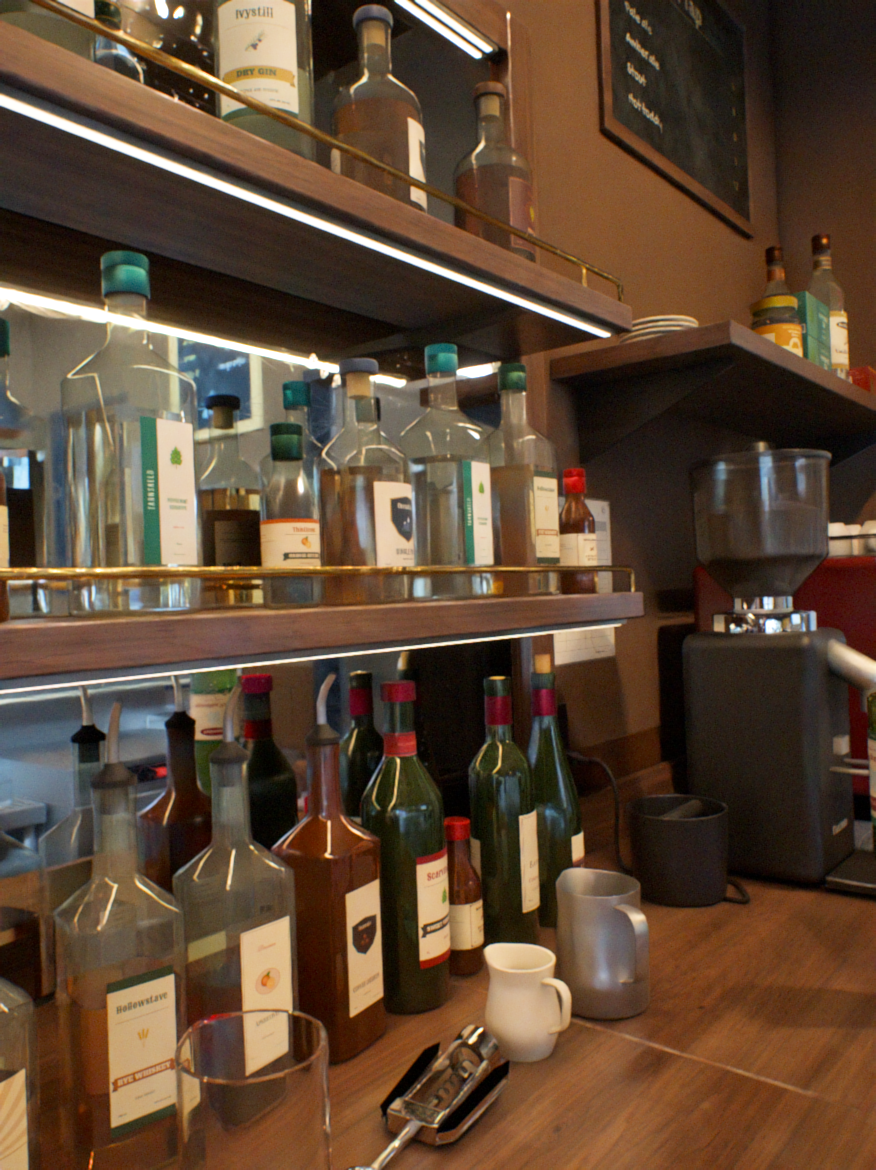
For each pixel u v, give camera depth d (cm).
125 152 63.5
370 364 88.1
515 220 103.9
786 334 152.7
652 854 114.7
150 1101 64.4
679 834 112.8
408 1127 66.6
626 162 160.4
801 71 215.9
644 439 162.0
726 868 116.1
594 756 144.8
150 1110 64.4
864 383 184.3
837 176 211.2
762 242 211.4
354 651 77.5
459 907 95.8
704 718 125.4
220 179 68.4
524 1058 77.8
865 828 137.7
